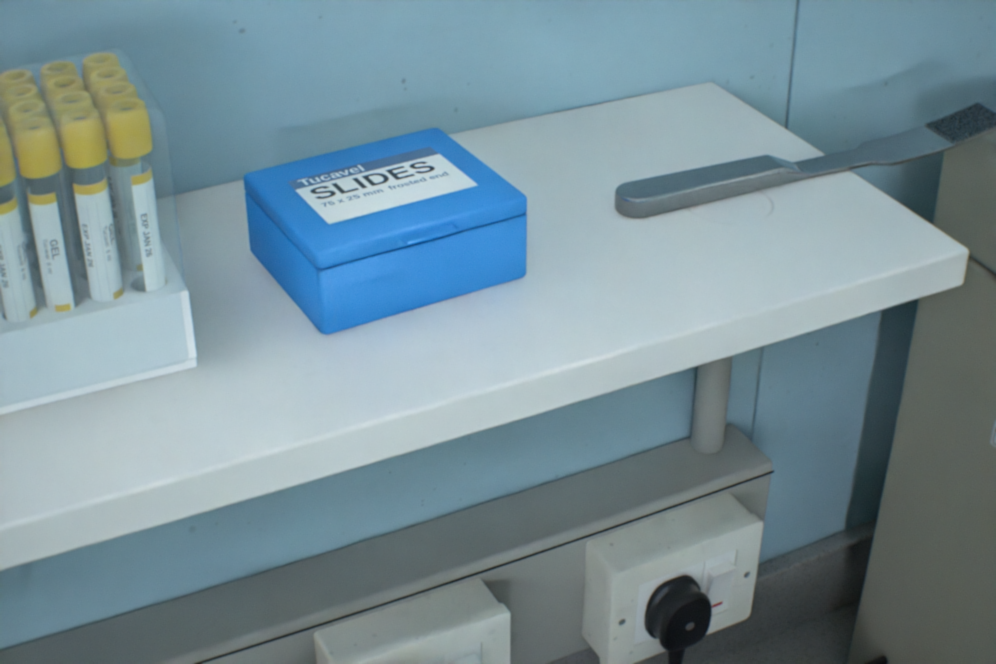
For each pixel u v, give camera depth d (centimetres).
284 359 58.4
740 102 80.2
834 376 101.3
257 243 64.3
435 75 74.4
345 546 87.7
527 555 87.9
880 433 107.2
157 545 81.0
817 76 86.6
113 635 80.4
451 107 75.8
